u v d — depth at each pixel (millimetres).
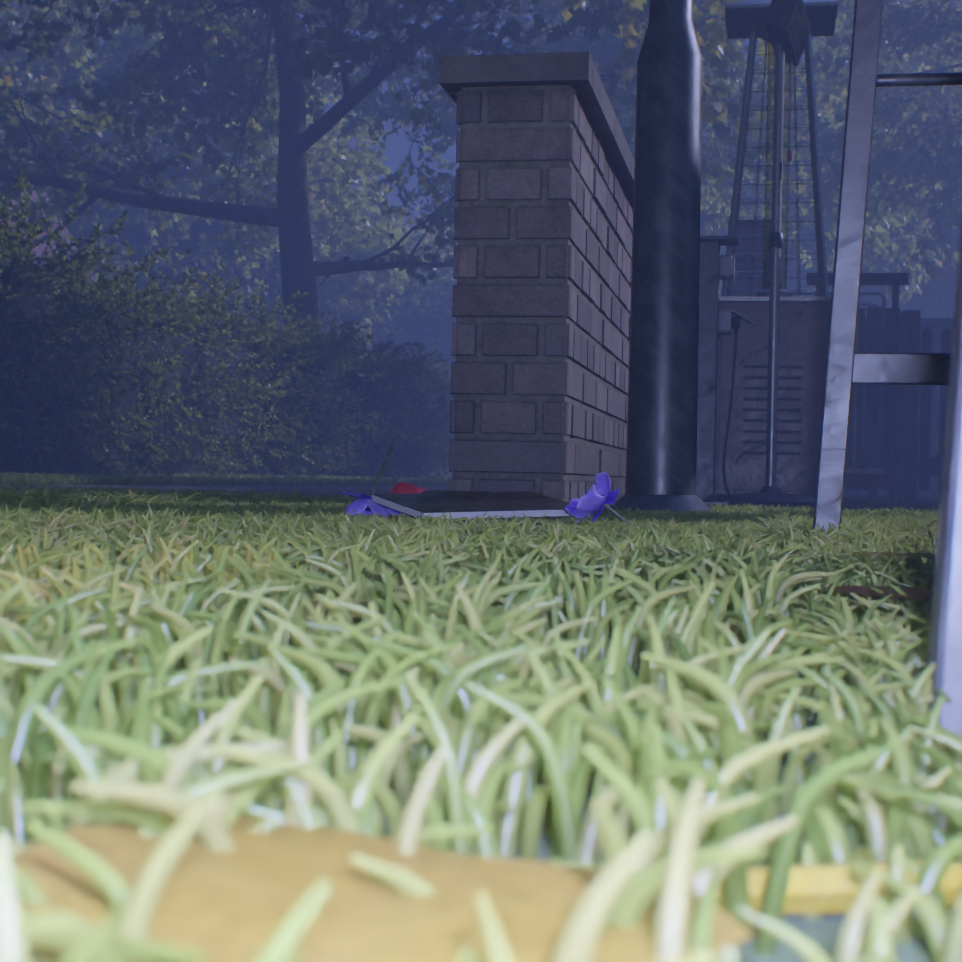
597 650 390
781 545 1305
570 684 348
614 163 3936
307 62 18231
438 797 304
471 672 346
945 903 255
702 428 5723
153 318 10814
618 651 368
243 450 12283
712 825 270
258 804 301
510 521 1761
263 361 13001
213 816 200
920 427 10524
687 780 274
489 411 3185
